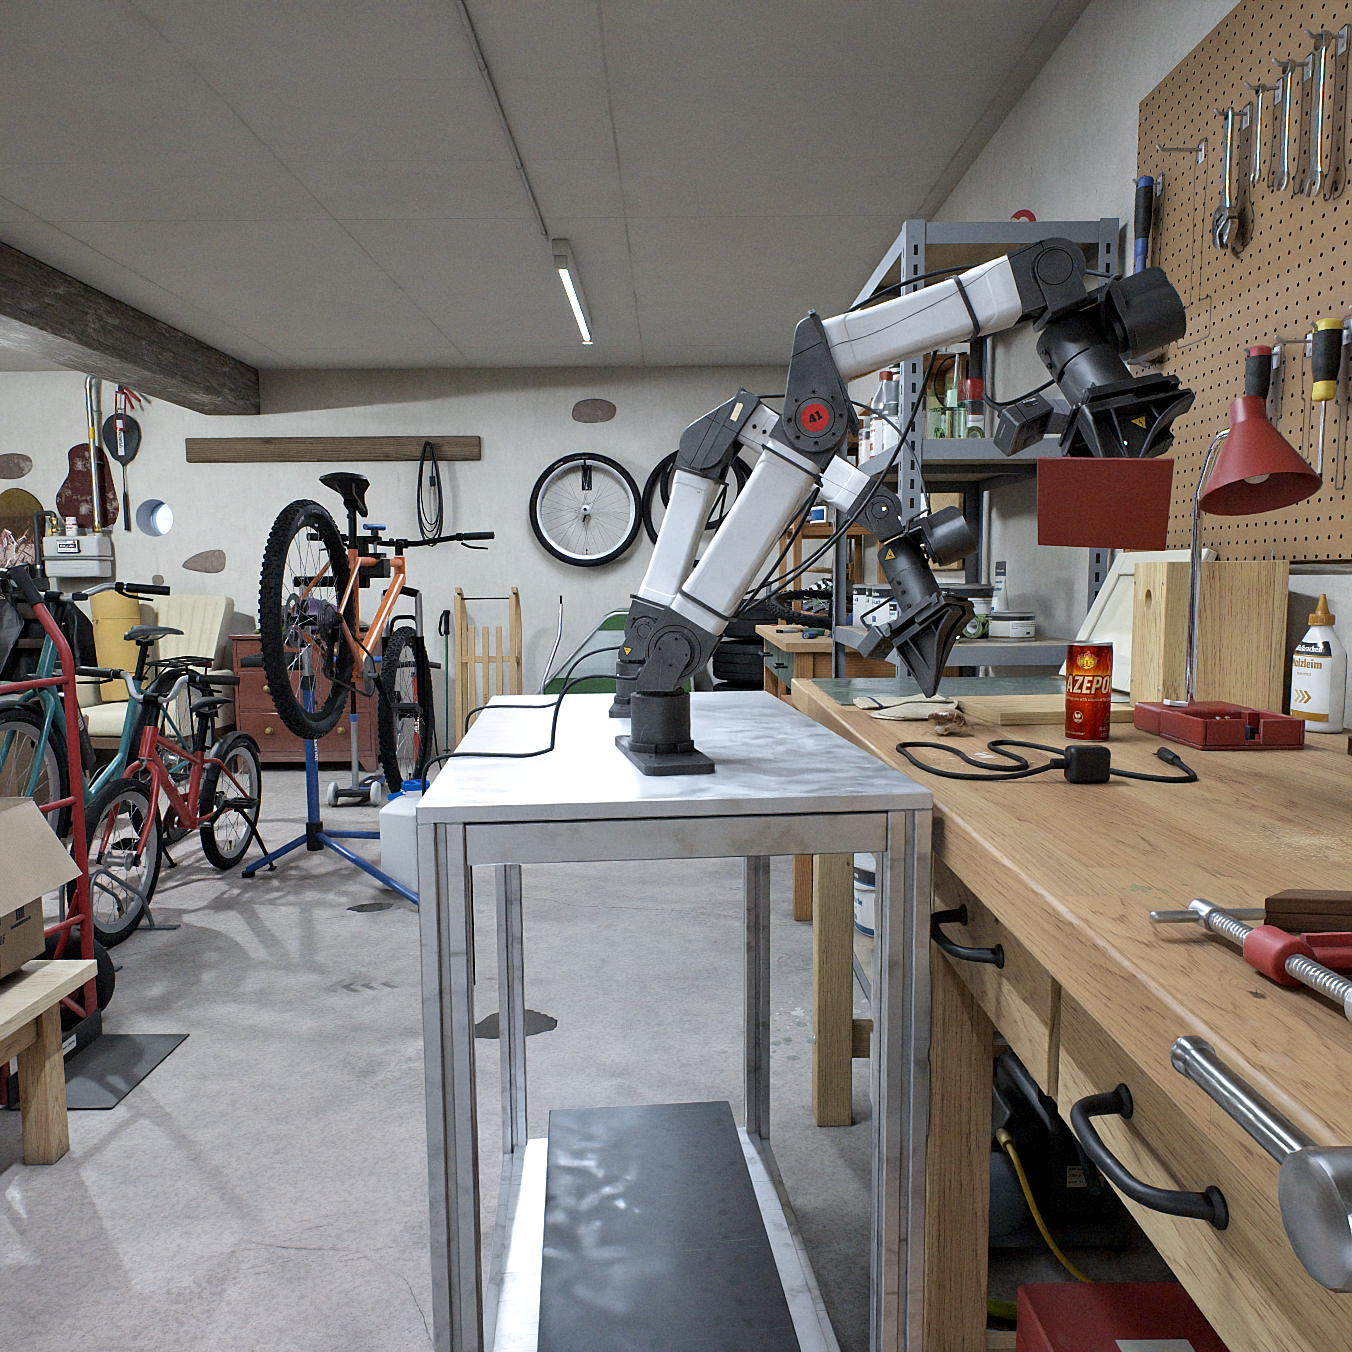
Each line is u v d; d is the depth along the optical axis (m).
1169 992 0.514
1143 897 0.664
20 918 1.908
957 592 2.571
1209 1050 0.333
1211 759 1.150
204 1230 1.752
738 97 2.669
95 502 6.027
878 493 1.370
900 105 2.722
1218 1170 0.539
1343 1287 0.243
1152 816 0.884
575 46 2.406
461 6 2.200
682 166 3.117
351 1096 2.201
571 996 2.716
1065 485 0.896
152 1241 1.724
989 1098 1.147
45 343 4.223
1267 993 0.512
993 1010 0.917
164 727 5.515
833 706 1.638
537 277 4.260
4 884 1.769
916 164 3.116
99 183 3.213
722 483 1.444
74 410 6.112
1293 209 1.478
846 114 2.773
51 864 1.906
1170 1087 0.504
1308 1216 0.254
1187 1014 0.490
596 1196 1.411
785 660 3.518
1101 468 0.872
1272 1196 0.419
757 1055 1.753
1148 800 0.946
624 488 6.069
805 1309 1.335
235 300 4.574
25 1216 1.795
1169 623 1.460
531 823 0.889
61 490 6.151
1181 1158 0.578
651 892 3.603
